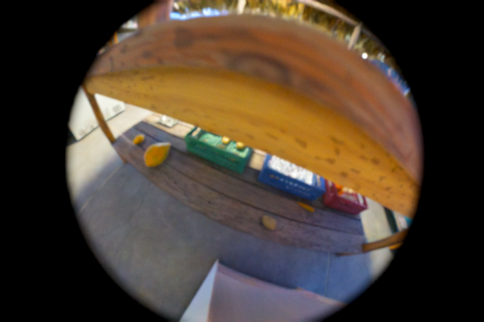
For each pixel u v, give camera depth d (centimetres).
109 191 55.1
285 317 11.6
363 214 90.7
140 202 61.4
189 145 66.1
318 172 15.1
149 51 5.0
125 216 50.3
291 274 50.2
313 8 85.5
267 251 61.0
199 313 9.2
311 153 13.6
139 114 133.0
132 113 131.9
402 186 9.3
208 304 9.6
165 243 50.3
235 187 61.7
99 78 15.8
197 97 13.6
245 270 50.5
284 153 15.2
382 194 12.3
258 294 24.6
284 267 53.7
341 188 68.2
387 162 9.1
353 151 10.9
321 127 11.0
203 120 15.9
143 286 26.8
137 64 6.0
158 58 5.4
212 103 13.6
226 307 12.2
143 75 12.8
